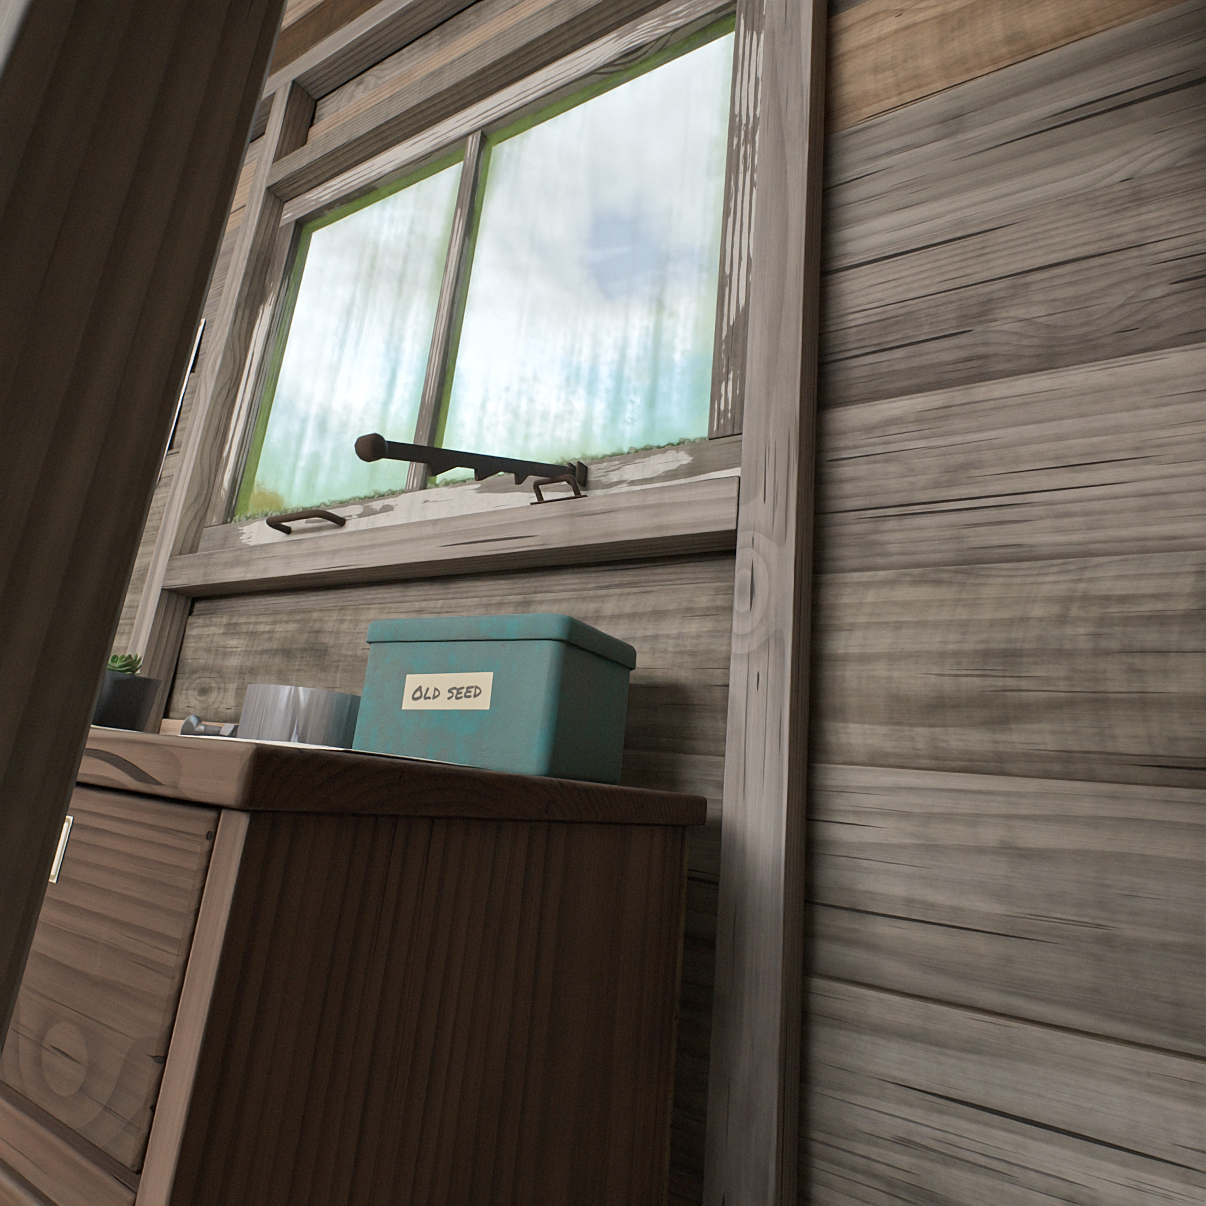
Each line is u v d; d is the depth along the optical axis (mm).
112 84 113
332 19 1294
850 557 557
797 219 602
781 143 632
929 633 508
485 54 915
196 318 123
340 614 839
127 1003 240
